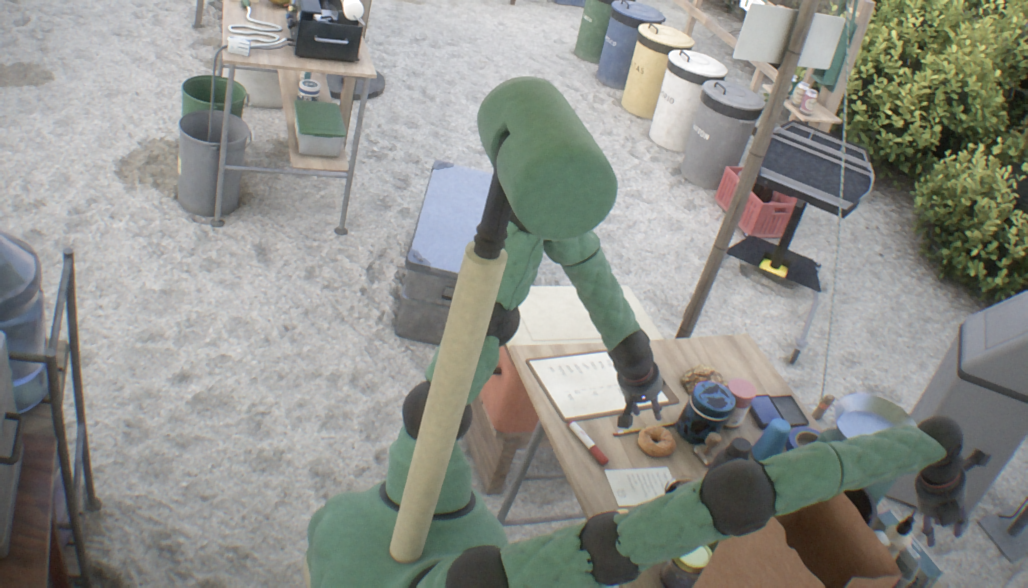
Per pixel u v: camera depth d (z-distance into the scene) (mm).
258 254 3429
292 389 2768
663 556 991
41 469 1398
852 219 4940
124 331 2786
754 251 4108
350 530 1296
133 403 2490
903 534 1462
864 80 5702
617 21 5963
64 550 1794
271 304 3160
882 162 5483
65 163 3632
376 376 2937
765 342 3613
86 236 3208
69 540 1830
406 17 6474
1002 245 4236
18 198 3289
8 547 1194
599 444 1803
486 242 1042
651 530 992
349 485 2434
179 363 2727
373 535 1294
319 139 3829
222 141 3404
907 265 4523
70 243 3136
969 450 2580
